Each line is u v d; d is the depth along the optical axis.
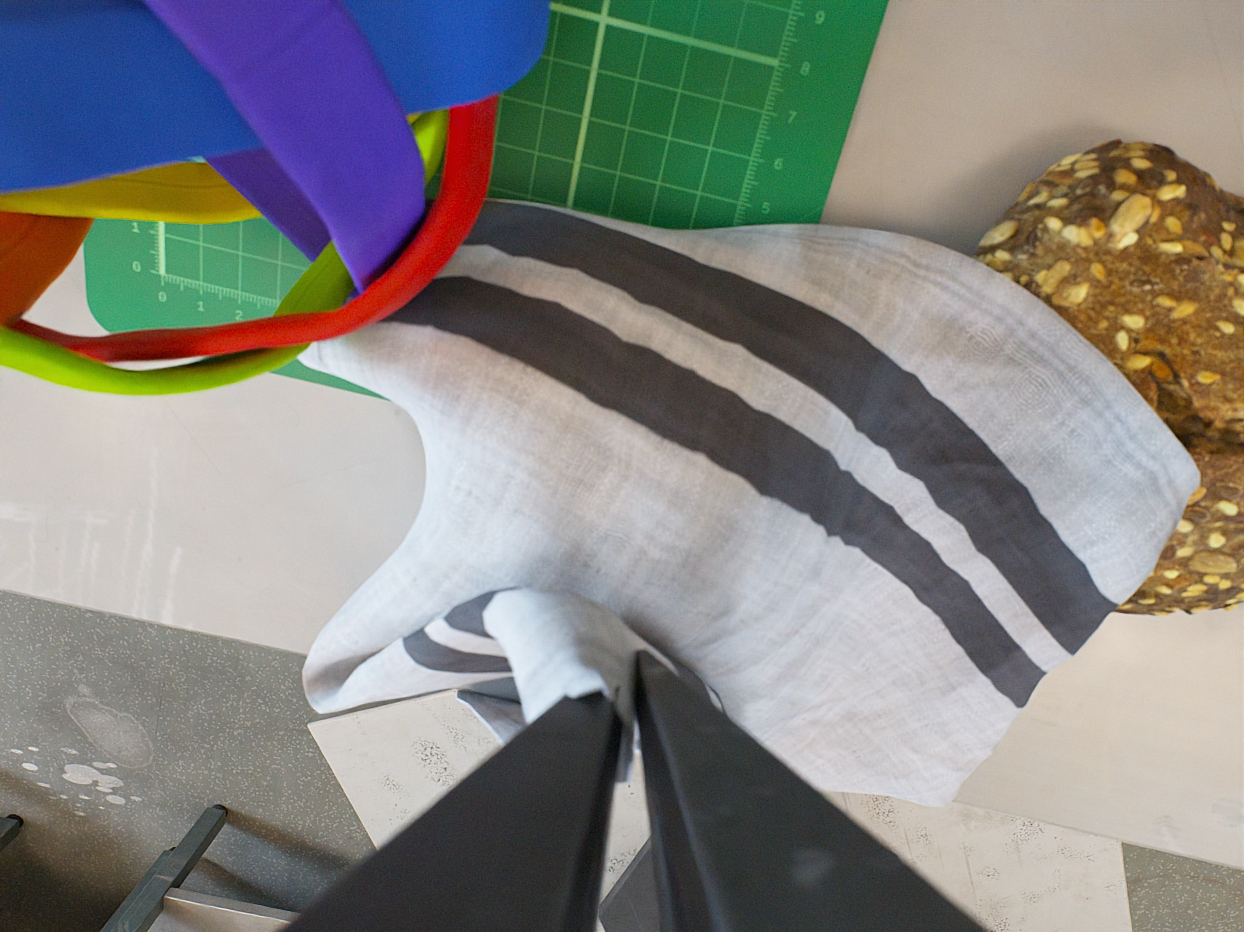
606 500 0.126
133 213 0.149
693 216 0.168
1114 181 0.145
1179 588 0.160
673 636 0.143
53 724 1.426
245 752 1.424
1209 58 0.154
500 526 0.131
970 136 0.162
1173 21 0.152
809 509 0.140
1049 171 0.158
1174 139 0.160
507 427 0.126
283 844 1.509
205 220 0.158
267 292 0.181
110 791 1.482
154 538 0.212
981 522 0.159
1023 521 0.154
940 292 0.151
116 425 0.200
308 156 0.074
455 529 0.136
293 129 0.071
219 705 1.386
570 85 0.160
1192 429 0.144
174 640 1.337
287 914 1.310
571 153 0.165
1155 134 0.160
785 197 0.165
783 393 0.134
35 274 0.129
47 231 0.142
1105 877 0.448
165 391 0.109
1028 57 0.156
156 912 1.280
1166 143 0.160
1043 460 0.148
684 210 0.168
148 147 0.068
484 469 0.129
